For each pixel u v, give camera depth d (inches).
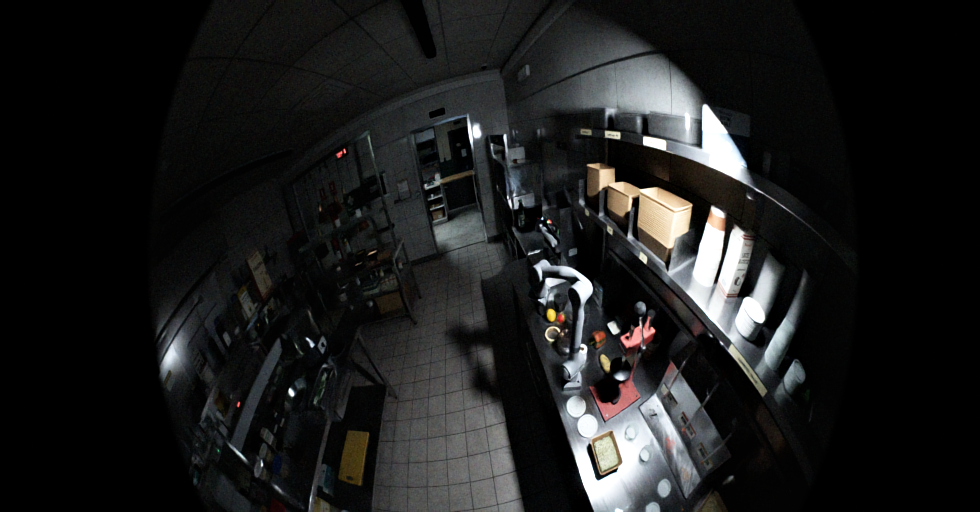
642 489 18.01
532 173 107.65
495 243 168.07
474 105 128.19
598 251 57.91
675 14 13.83
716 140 11.82
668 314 31.92
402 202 142.88
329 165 115.40
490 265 144.56
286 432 25.94
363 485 39.26
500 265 142.27
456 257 161.58
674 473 17.09
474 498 45.63
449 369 85.29
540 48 62.49
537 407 67.00
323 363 46.47
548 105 70.74
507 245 153.20
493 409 69.13
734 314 13.33
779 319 8.23
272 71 18.71
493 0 42.52
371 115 111.17
